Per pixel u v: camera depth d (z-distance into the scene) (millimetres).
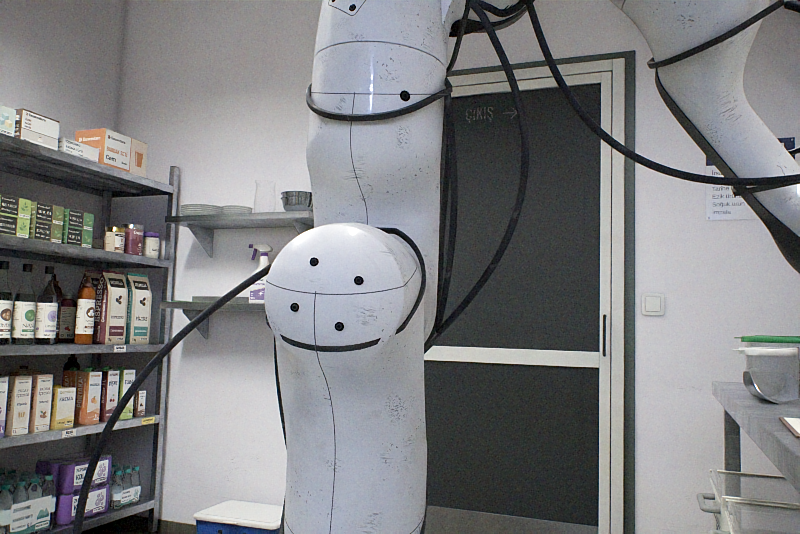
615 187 2665
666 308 2598
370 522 483
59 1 3297
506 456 2732
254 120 3336
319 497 486
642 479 2572
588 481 2614
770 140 591
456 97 2955
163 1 3607
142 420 3170
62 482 2812
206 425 3273
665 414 2565
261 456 3153
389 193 544
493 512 2730
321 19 544
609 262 2649
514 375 2881
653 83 2690
